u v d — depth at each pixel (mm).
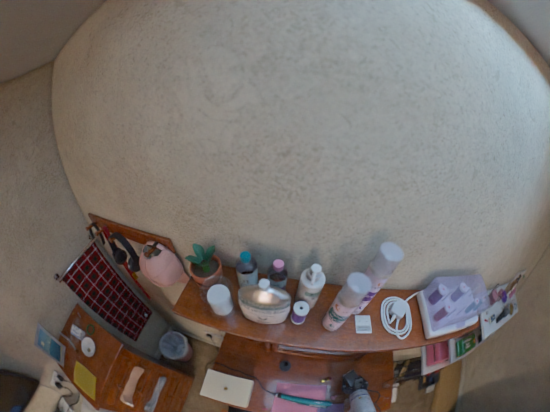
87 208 644
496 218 255
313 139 301
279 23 202
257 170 358
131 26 207
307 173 339
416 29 142
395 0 117
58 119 385
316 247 441
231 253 527
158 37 230
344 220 379
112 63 263
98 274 746
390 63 198
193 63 260
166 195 454
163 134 353
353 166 310
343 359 830
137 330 1010
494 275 350
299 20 194
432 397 567
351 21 176
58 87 296
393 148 273
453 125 212
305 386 714
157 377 693
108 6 137
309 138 302
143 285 970
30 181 331
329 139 295
